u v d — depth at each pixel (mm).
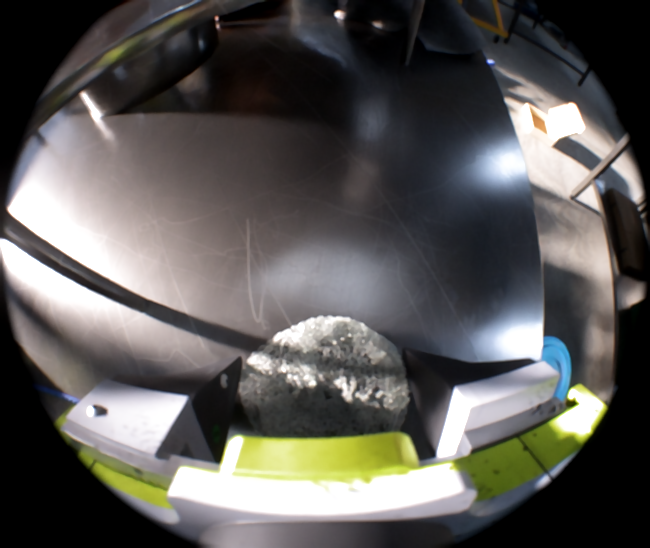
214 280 157
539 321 152
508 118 222
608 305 1009
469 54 267
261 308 153
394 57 245
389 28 265
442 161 194
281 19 277
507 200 185
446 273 163
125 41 54
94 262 157
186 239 166
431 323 152
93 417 52
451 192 184
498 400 63
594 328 964
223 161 187
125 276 155
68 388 121
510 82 1644
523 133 1409
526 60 1906
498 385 69
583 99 1831
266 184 181
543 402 65
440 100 221
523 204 185
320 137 197
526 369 73
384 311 154
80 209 172
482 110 222
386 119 207
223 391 103
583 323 978
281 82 221
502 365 83
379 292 158
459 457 60
